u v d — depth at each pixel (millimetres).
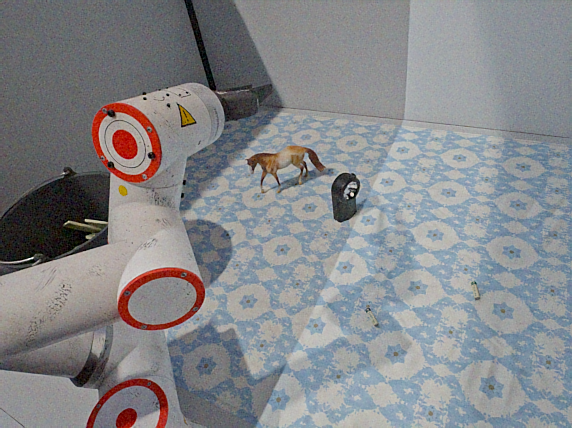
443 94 1261
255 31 1426
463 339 759
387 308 838
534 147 1157
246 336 841
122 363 599
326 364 767
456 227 975
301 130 1437
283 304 887
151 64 1386
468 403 673
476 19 1079
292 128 1458
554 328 745
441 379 710
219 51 1558
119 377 582
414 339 776
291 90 1523
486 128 1388
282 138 1416
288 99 1558
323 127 1428
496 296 816
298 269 956
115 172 401
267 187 1216
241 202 1182
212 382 776
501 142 1200
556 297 792
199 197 1234
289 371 768
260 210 1141
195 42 1553
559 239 897
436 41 1166
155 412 533
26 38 1009
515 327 760
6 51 974
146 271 342
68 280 346
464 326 779
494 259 886
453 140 1246
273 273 959
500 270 862
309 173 1236
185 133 408
